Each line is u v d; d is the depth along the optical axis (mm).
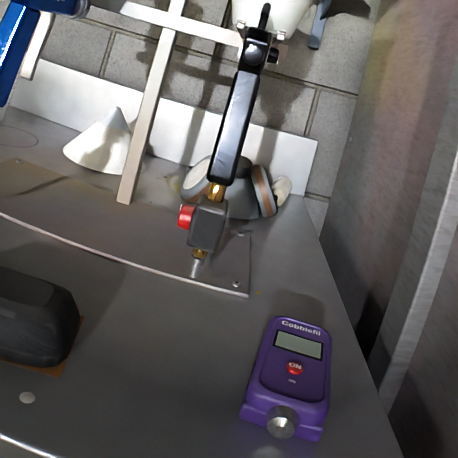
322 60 821
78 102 765
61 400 174
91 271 323
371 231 525
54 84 767
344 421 213
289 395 206
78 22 808
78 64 797
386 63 690
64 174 525
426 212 363
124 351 236
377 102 678
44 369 193
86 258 341
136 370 221
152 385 211
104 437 159
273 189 659
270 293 376
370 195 575
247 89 353
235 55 814
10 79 352
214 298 341
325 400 205
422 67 530
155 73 512
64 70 772
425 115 478
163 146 762
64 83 769
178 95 798
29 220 361
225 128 339
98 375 205
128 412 183
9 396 162
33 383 178
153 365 231
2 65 336
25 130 647
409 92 551
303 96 810
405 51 613
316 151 796
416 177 449
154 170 676
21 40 357
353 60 824
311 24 830
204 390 220
